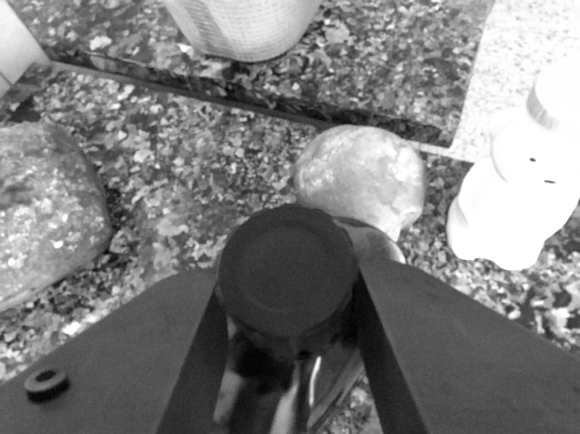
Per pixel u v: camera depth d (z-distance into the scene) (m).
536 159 0.198
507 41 1.645
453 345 0.074
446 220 0.321
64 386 0.067
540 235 0.250
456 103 0.362
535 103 0.187
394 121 0.368
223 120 0.396
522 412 0.058
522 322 0.280
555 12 1.693
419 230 0.320
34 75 0.457
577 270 0.292
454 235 0.287
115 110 0.418
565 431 0.054
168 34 0.450
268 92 0.398
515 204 0.234
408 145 0.299
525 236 0.251
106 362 0.074
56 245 0.293
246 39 0.376
